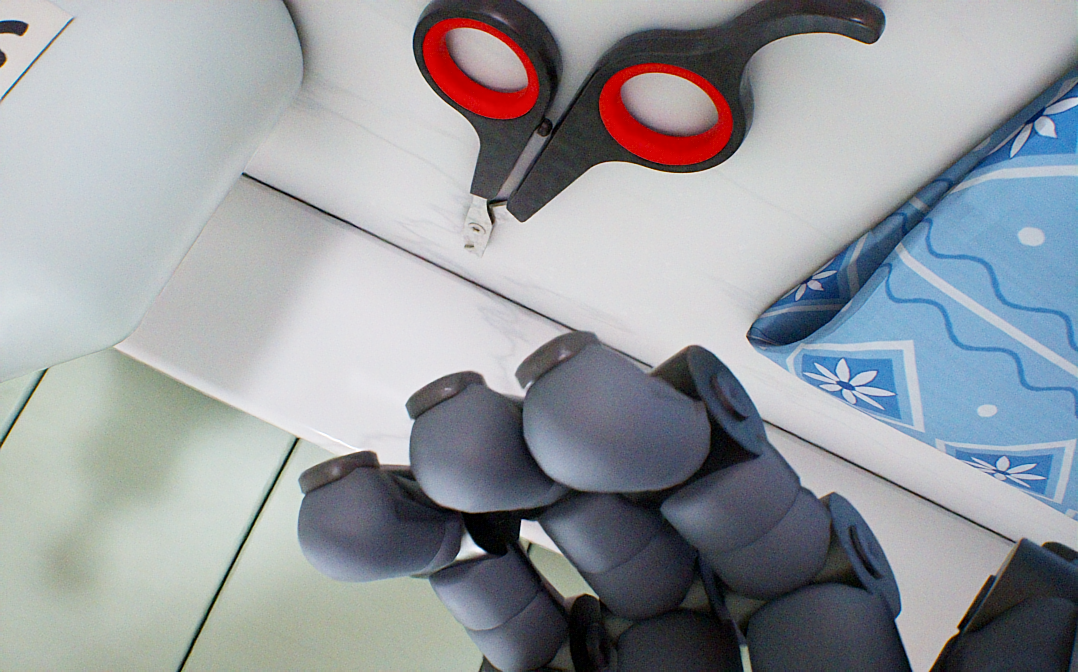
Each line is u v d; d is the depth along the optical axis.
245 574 0.202
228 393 0.192
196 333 0.194
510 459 0.051
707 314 0.175
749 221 0.131
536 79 0.110
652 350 0.213
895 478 0.229
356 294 0.209
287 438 0.218
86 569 0.191
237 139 0.124
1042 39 0.070
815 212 0.120
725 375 0.056
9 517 0.190
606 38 0.103
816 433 0.221
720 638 0.060
